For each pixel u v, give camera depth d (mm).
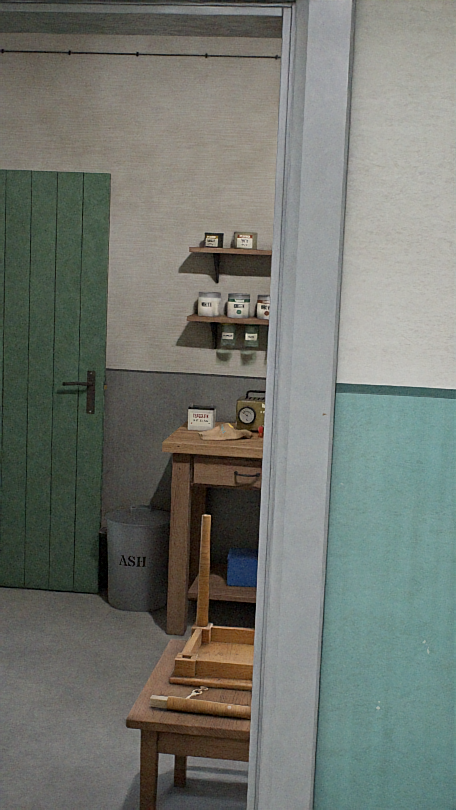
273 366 1437
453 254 1390
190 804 3718
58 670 4797
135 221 5676
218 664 3464
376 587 1454
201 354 5716
